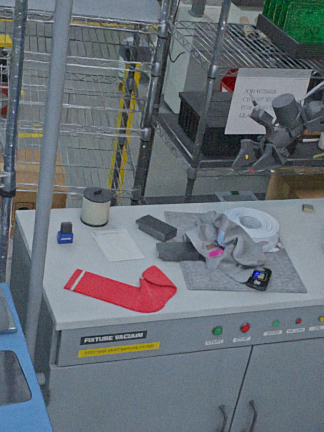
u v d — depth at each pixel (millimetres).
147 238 2276
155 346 2052
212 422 2289
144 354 2055
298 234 2432
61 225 2157
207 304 2057
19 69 1613
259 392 2288
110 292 2026
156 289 2069
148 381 2112
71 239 2184
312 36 2983
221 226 2192
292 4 2885
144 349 2045
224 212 2354
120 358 2034
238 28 3137
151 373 2100
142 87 5191
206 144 2929
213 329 2087
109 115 4742
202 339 2097
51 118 1655
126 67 3156
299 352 2255
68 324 1914
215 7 4920
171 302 2039
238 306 2075
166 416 2209
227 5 2564
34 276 1852
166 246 2208
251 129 2844
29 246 2148
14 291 2353
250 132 2849
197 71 4707
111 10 2525
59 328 1911
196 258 2199
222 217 2212
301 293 2168
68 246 2177
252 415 2333
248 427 2356
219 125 2893
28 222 2246
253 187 4265
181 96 3084
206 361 2146
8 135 1685
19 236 2254
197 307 2039
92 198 2244
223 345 2136
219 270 2190
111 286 2048
